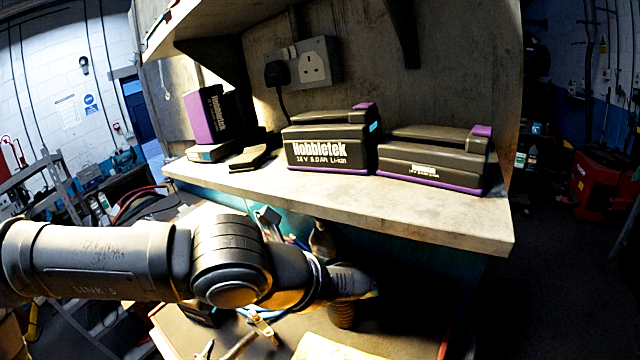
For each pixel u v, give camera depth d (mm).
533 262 1293
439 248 448
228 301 144
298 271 191
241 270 141
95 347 1011
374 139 263
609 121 1464
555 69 2989
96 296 109
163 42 312
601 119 1647
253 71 483
